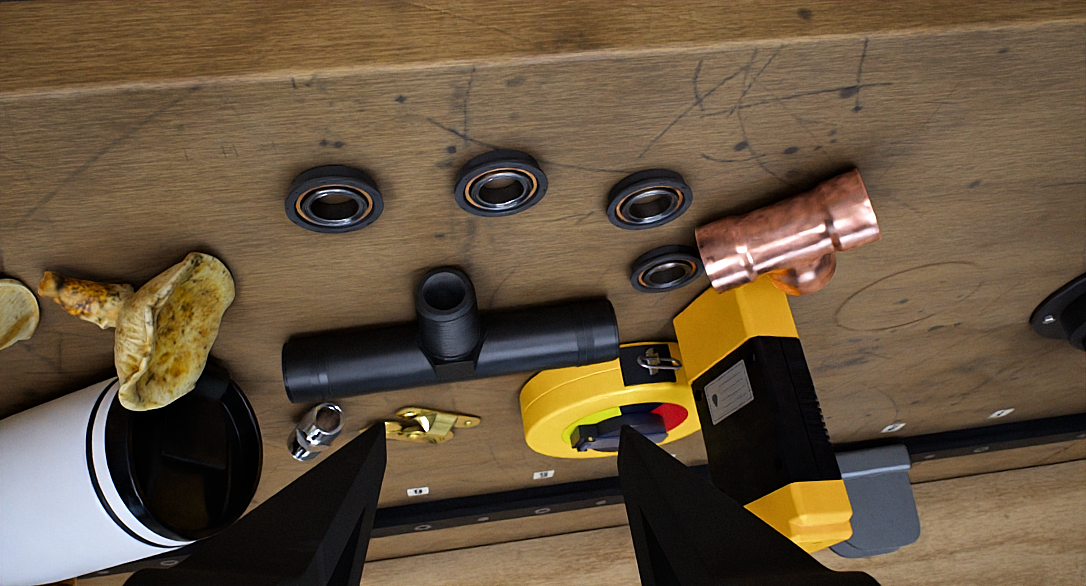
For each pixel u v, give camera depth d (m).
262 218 0.326
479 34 0.275
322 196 0.320
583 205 0.353
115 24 0.266
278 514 0.144
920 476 0.950
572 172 0.331
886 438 0.775
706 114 0.312
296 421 0.516
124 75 0.258
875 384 0.628
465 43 0.273
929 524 0.956
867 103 0.321
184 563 0.130
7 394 0.425
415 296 0.372
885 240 0.424
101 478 0.368
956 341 0.572
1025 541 0.956
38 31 0.263
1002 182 0.391
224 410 0.436
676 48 0.280
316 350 0.405
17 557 0.397
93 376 0.422
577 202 0.351
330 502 0.149
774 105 0.313
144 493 0.373
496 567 0.902
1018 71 0.318
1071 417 0.802
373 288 0.387
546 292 0.417
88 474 0.370
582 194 0.346
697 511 0.151
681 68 0.288
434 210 0.340
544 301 0.425
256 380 0.455
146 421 0.386
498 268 0.389
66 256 0.329
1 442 0.400
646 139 0.320
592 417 0.503
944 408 0.716
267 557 0.132
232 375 0.445
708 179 0.350
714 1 0.289
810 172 0.358
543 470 0.694
